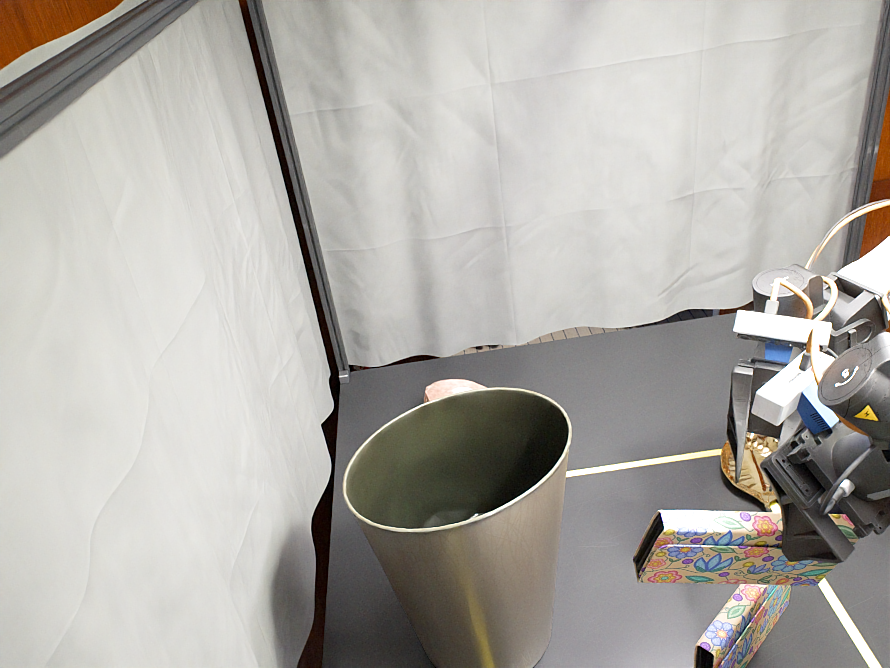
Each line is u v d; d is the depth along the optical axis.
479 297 1.515
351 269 1.453
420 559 0.786
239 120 1.110
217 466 0.778
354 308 1.497
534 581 0.862
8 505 0.395
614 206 1.434
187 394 0.721
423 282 1.481
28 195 0.463
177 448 0.688
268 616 0.896
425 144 1.337
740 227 1.473
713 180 1.435
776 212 1.482
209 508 0.755
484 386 1.451
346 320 1.521
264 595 0.888
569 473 1.222
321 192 1.381
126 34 0.576
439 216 1.404
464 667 0.910
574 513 1.150
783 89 1.349
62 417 0.479
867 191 1.414
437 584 0.810
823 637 0.931
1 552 0.387
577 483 1.202
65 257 0.500
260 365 1.036
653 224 1.450
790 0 1.269
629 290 1.519
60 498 0.456
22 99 0.407
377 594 1.071
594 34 1.272
